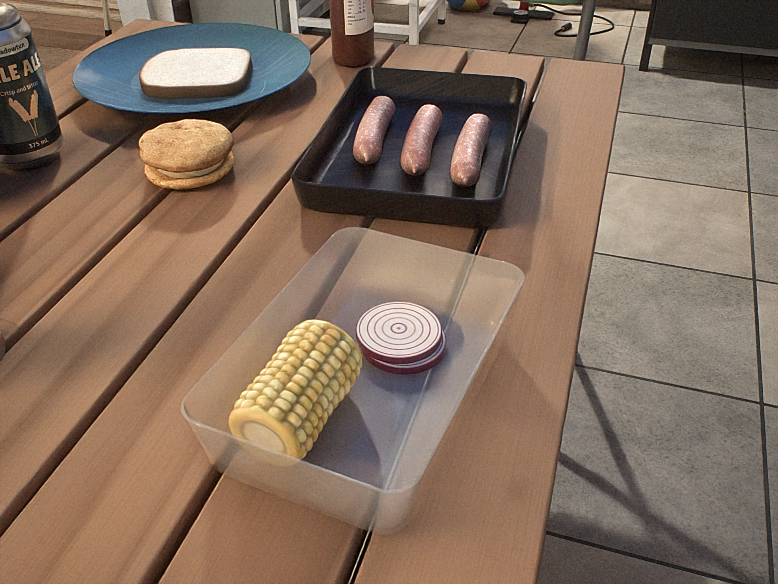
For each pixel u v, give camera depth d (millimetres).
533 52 2816
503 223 604
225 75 806
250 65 840
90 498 403
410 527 386
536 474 411
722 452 1337
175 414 450
